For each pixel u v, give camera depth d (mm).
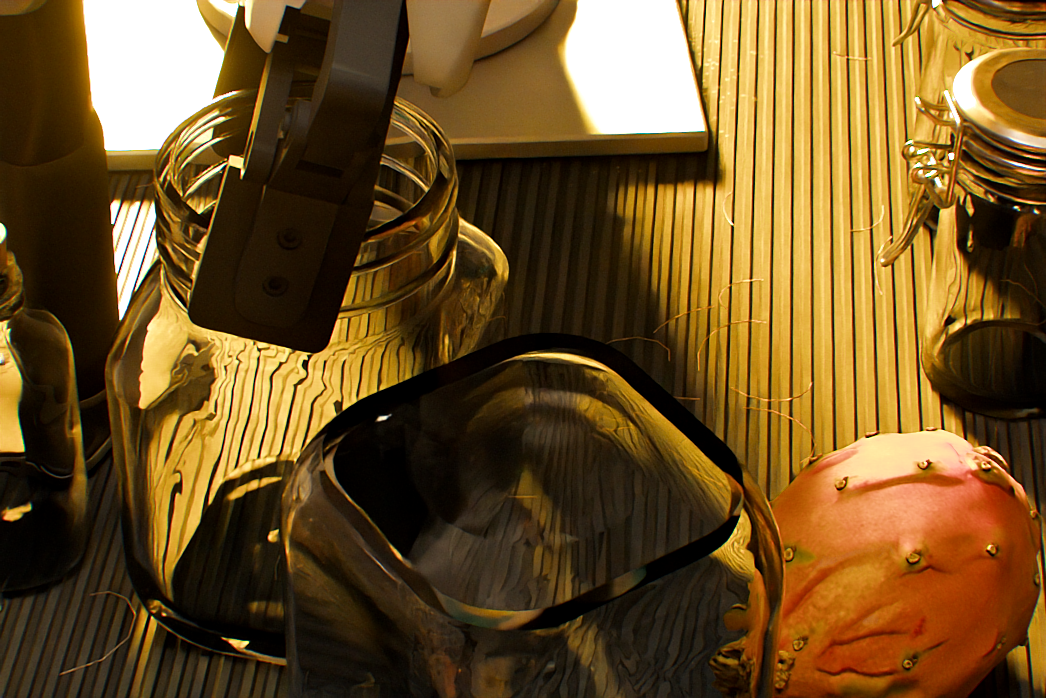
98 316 720
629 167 842
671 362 767
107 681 666
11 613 684
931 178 714
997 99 703
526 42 880
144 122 841
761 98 873
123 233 811
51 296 706
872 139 856
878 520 631
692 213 823
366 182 566
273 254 576
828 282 798
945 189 717
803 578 625
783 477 730
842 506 635
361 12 531
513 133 839
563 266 802
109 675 668
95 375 730
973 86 708
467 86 860
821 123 863
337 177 555
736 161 845
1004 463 683
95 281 712
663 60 873
